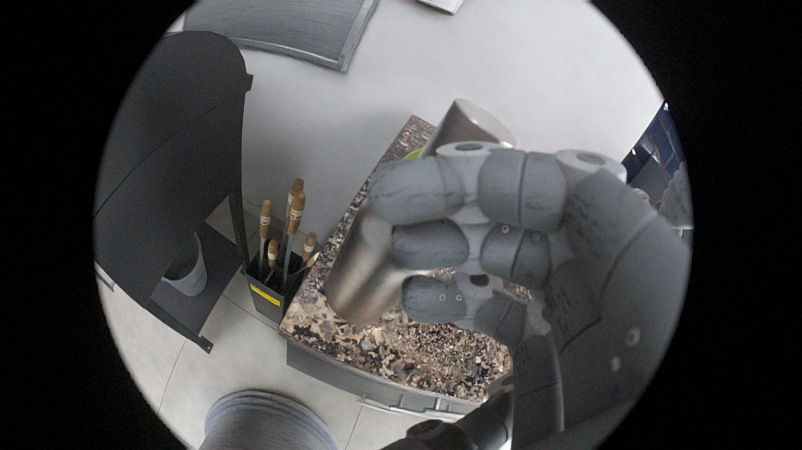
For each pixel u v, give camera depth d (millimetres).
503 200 68
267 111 763
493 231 92
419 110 648
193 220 453
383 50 541
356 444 749
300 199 491
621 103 373
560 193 55
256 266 754
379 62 570
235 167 553
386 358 238
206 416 469
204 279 725
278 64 618
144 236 274
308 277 258
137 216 239
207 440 231
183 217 405
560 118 515
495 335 100
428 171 76
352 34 491
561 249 71
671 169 359
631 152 448
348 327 244
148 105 164
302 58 564
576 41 328
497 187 68
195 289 669
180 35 134
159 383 459
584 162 50
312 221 1125
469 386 249
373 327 255
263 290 700
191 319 644
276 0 412
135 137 168
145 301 299
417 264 100
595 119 460
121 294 538
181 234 417
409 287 114
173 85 197
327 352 218
